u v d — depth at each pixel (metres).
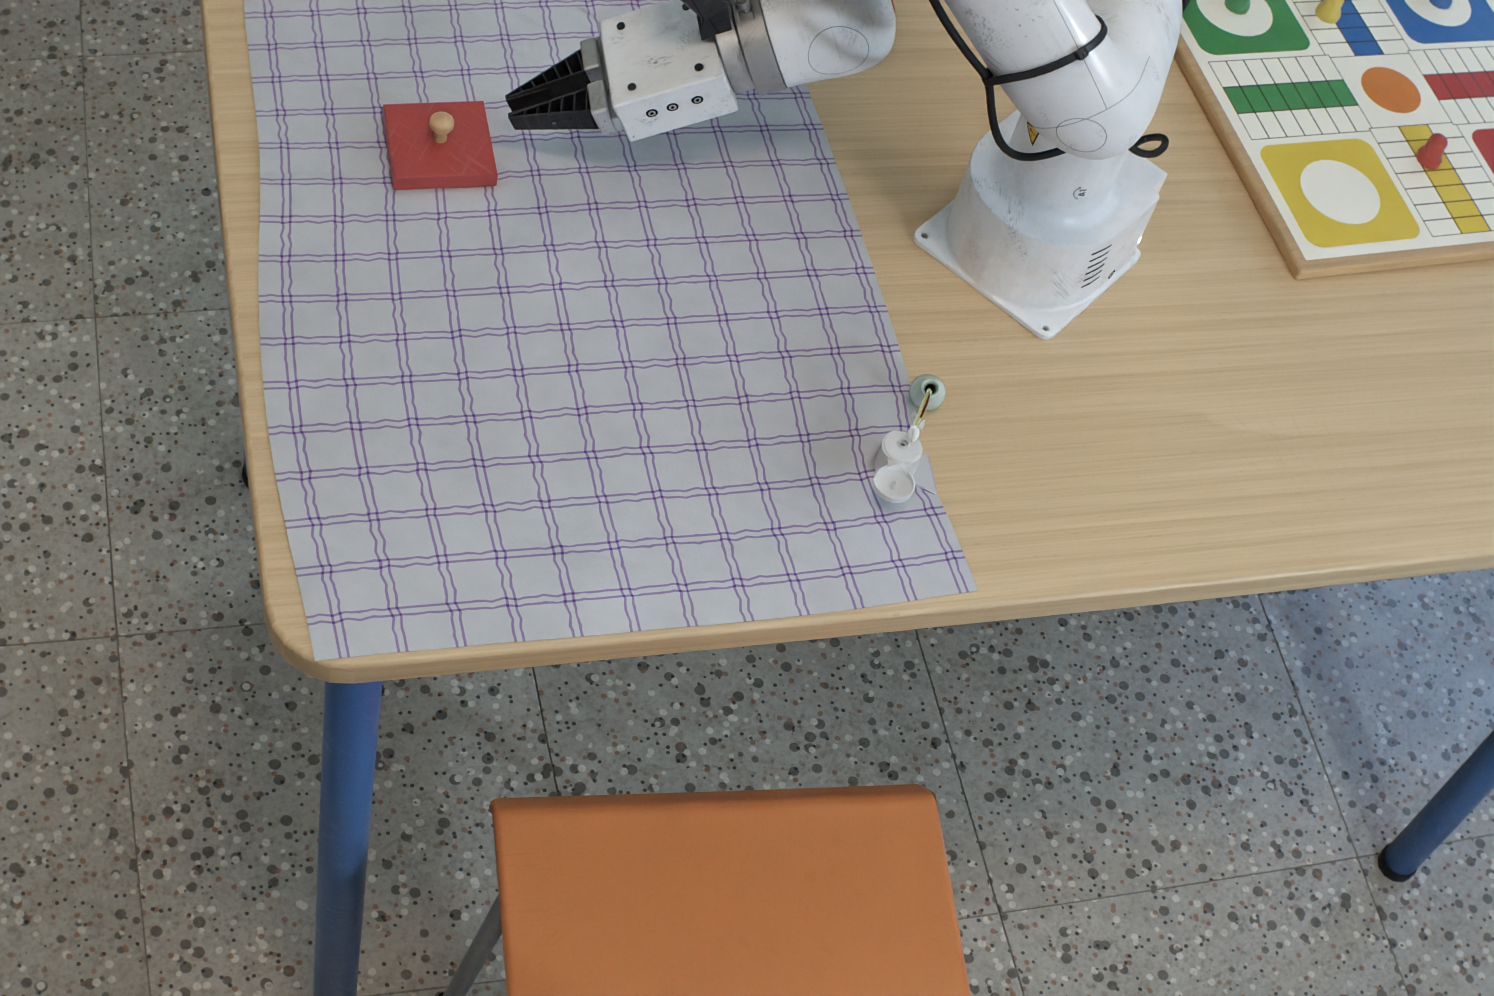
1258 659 2.359
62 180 2.435
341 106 1.606
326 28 1.649
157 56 2.569
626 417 1.489
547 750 2.141
